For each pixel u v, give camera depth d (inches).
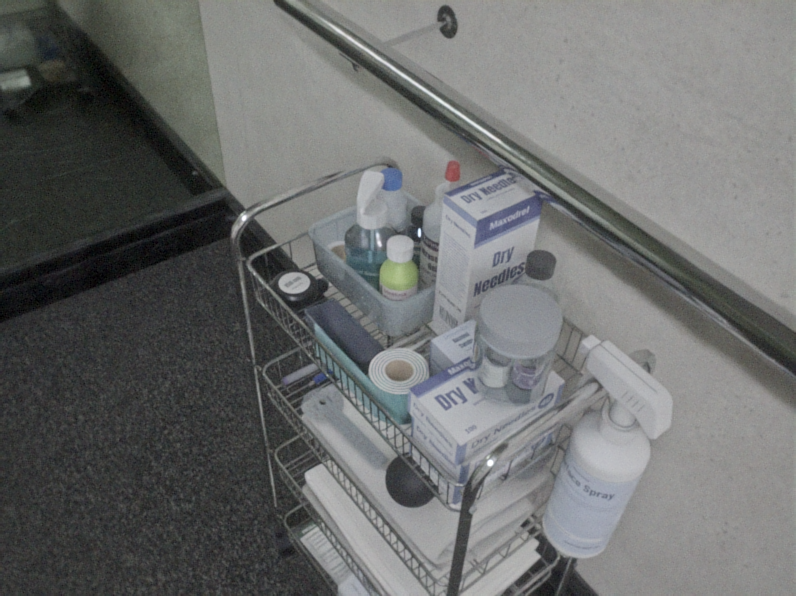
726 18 24.96
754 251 27.54
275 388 38.39
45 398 62.73
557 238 36.45
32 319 69.29
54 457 58.59
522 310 24.99
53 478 57.23
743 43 24.80
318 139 54.15
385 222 32.36
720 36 25.38
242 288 35.62
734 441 32.00
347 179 52.78
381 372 29.39
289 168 60.65
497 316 24.75
